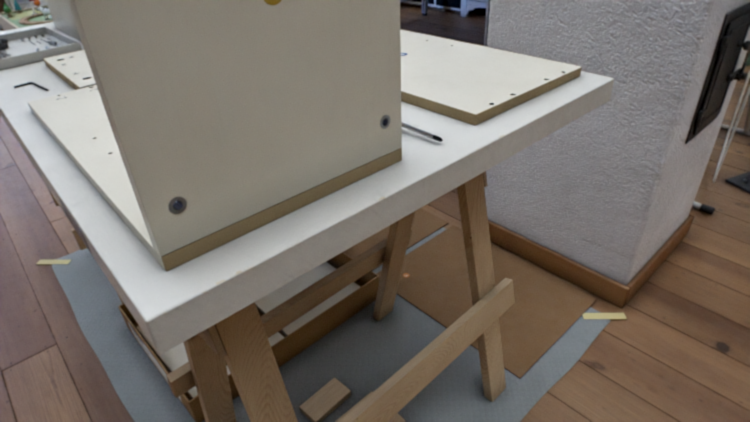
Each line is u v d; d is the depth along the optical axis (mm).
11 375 1258
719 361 1213
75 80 828
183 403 1146
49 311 1461
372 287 1414
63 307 1475
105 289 1534
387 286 1285
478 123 637
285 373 1237
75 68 894
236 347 641
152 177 364
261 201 443
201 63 357
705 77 1120
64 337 1369
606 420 1092
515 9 1279
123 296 406
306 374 1232
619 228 1306
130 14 312
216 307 397
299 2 393
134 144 346
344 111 471
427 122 649
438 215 1828
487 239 1006
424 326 1355
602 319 1349
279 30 390
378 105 499
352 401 1160
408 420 1111
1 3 4919
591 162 1291
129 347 1326
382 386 851
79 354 1314
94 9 297
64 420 1141
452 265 1569
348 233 474
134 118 339
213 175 399
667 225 1444
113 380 1233
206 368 890
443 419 1110
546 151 1383
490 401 1145
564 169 1362
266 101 407
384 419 848
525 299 1425
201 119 374
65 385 1227
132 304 376
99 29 303
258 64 389
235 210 428
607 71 1164
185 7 334
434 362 921
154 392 1199
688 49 1016
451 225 1770
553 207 1441
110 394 1201
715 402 1116
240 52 375
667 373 1191
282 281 437
